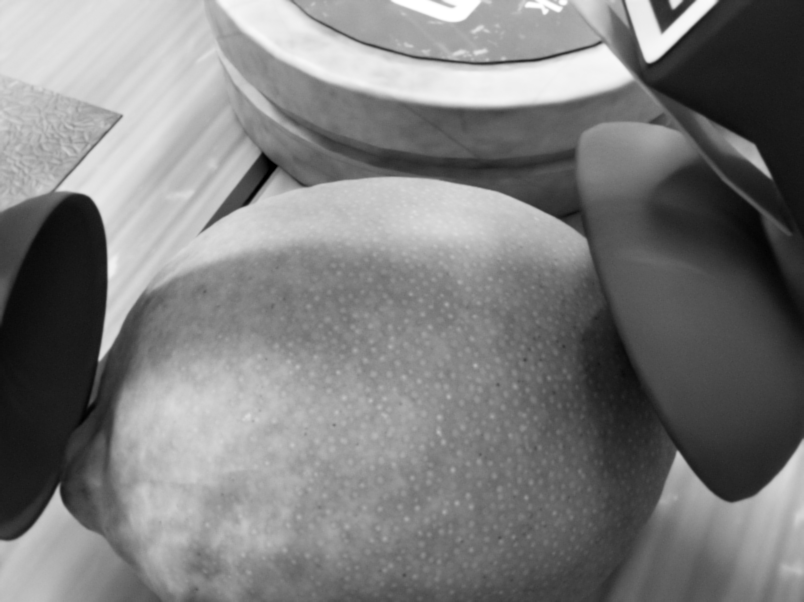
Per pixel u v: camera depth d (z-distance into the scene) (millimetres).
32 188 207
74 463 133
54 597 158
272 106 202
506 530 118
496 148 185
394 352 116
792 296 112
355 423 114
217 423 116
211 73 229
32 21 238
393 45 188
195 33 237
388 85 181
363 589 117
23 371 152
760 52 93
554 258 128
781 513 168
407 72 184
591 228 107
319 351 116
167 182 209
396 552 116
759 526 167
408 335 117
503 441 117
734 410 106
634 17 103
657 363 104
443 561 117
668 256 105
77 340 157
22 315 150
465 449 116
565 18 194
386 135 186
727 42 93
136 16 240
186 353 120
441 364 116
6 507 142
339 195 132
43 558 161
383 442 114
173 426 119
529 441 118
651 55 98
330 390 115
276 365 116
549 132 185
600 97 183
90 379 158
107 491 130
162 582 125
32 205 130
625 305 104
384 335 117
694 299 104
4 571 160
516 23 193
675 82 95
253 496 116
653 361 104
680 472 172
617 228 106
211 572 120
